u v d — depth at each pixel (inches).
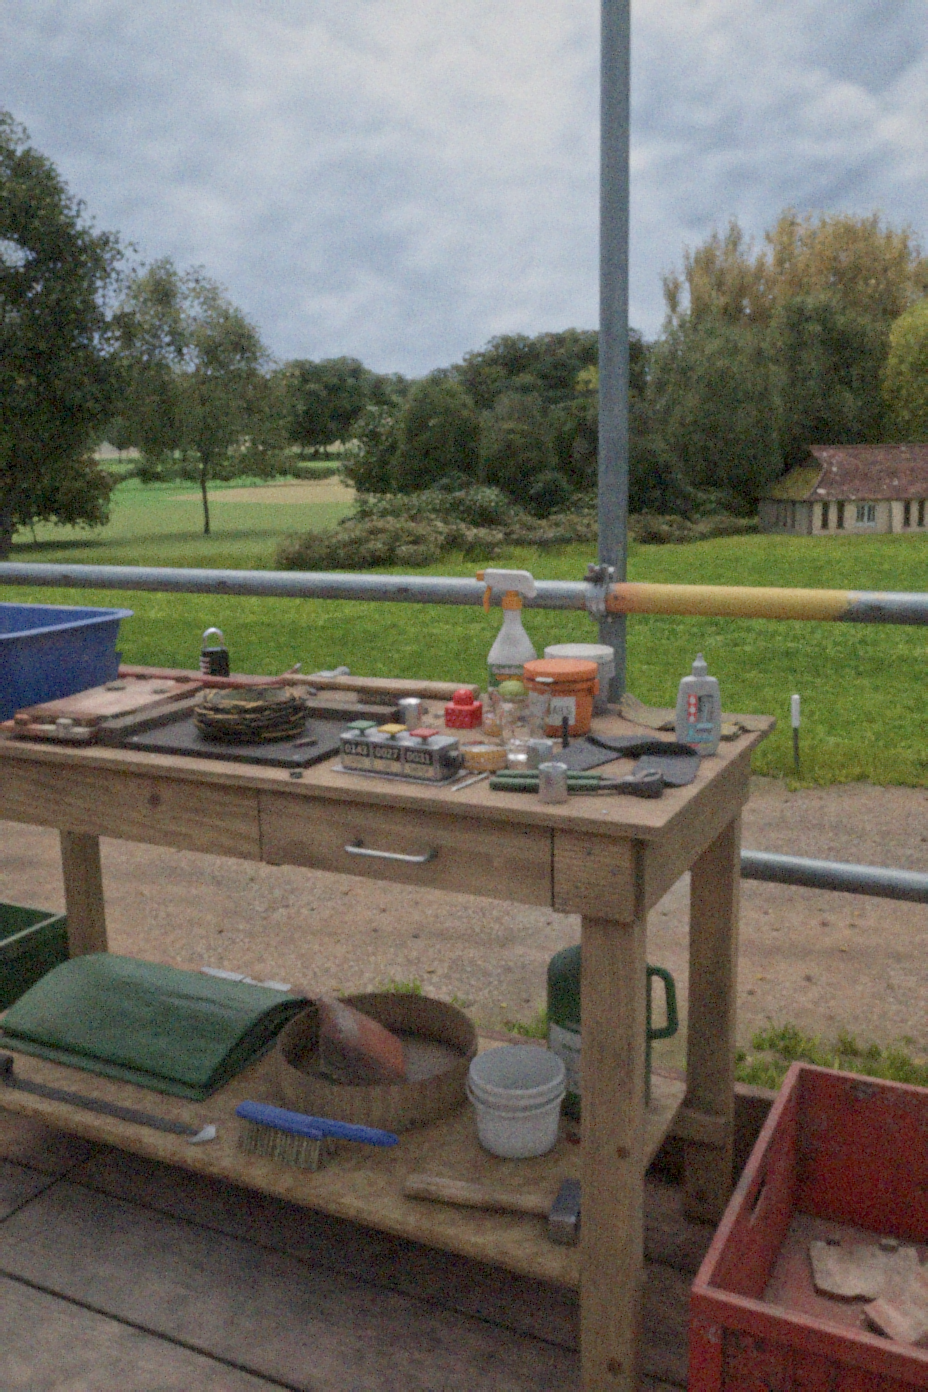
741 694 716.04
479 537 1848.95
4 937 107.48
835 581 1381.53
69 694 78.88
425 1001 85.34
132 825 67.53
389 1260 75.13
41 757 68.90
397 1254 75.68
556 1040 74.80
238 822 64.02
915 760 564.37
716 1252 58.62
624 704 74.41
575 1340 68.13
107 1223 79.30
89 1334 69.30
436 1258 75.24
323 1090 73.91
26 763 70.41
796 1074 75.06
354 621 1054.39
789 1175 75.12
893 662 818.59
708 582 1388.69
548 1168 69.72
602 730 70.58
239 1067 81.57
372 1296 71.94
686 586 75.05
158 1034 82.72
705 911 74.21
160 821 66.52
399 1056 81.29
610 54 72.54
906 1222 74.69
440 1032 85.09
